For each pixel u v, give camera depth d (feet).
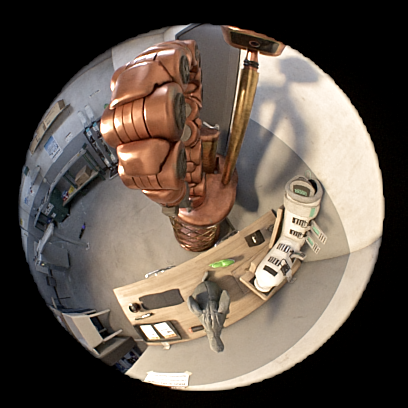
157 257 4.276
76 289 2.637
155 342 0.823
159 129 0.263
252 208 2.784
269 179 1.841
